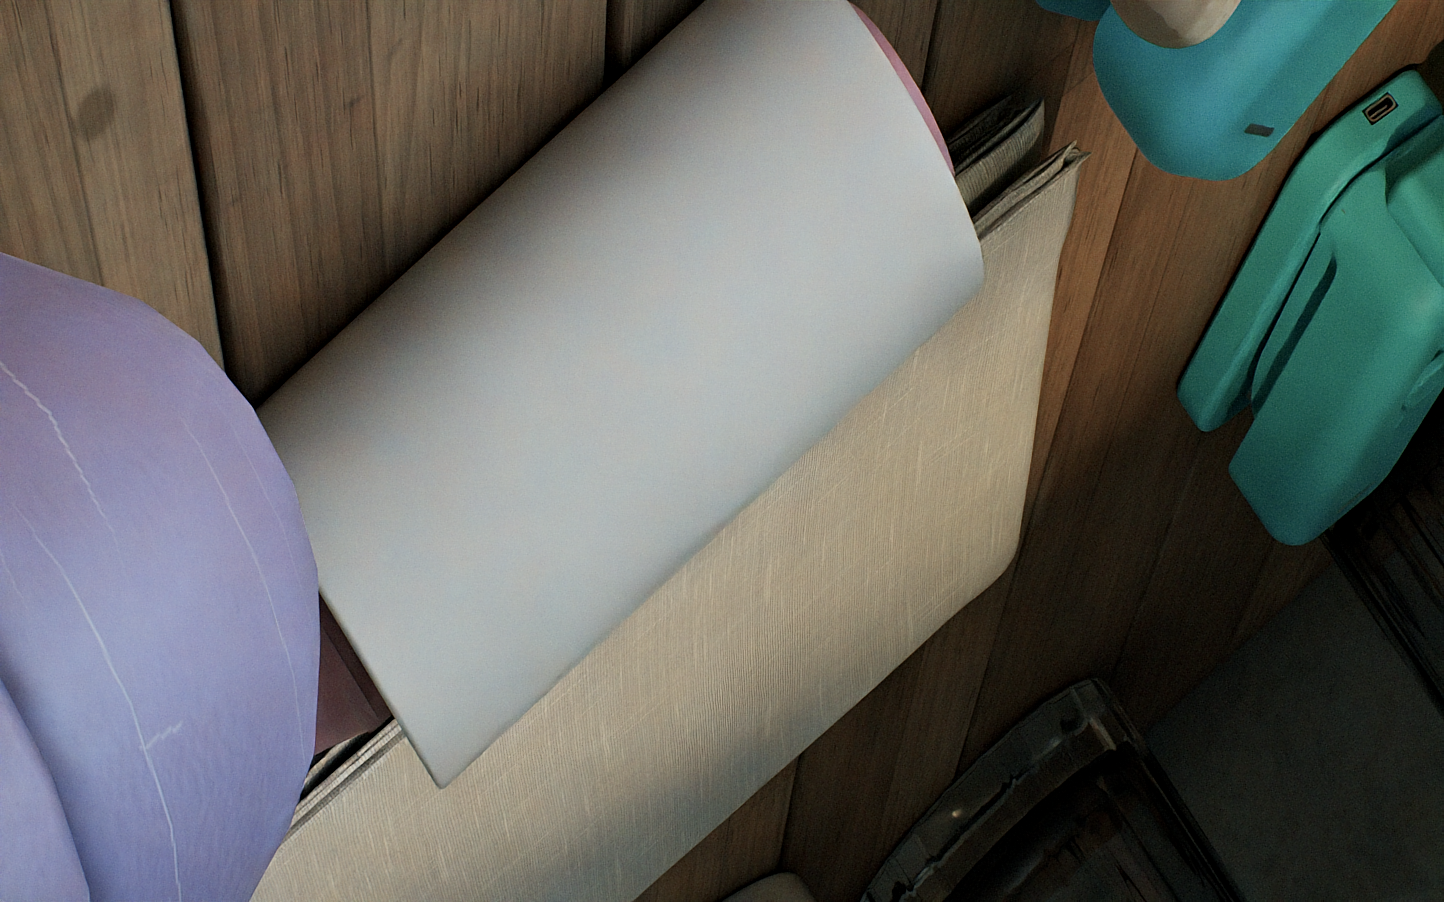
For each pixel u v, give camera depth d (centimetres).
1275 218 81.3
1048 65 64.1
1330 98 78.8
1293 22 55.5
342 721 49.8
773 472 50.5
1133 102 56.6
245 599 10.1
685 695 70.6
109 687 9.6
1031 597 92.5
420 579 48.2
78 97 41.3
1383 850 117.4
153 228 44.9
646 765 72.2
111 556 9.7
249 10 42.7
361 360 49.2
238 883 10.2
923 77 60.7
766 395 49.3
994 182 63.0
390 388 48.7
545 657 49.5
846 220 49.0
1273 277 82.2
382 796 61.8
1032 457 82.6
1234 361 84.6
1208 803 117.6
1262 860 117.1
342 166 47.3
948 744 98.0
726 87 49.3
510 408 48.4
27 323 10.1
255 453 10.4
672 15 51.3
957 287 50.5
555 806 69.7
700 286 48.7
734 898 92.1
